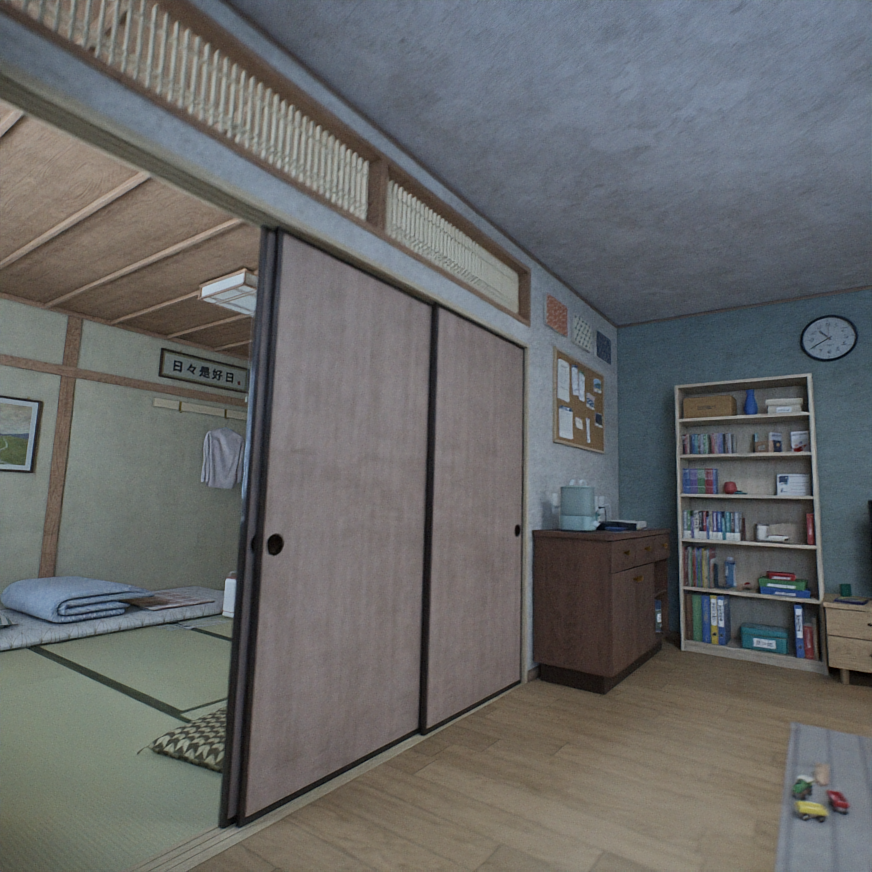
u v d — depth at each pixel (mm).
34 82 1210
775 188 2512
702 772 2001
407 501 2279
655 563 3795
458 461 2544
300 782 1769
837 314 3648
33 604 3658
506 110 2059
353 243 2017
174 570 5127
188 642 3541
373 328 2160
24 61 1200
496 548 2787
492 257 2979
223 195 1629
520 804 1755
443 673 2369
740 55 1779
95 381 4653
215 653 3315
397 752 2084
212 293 3727
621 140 2211
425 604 2310
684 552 3767
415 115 2100
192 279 3779
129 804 1694
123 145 1405
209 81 1956
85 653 3241
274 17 1686
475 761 2036
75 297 4199
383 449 2173
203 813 1658
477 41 1754
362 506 2061
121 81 1359
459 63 1844
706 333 4105
